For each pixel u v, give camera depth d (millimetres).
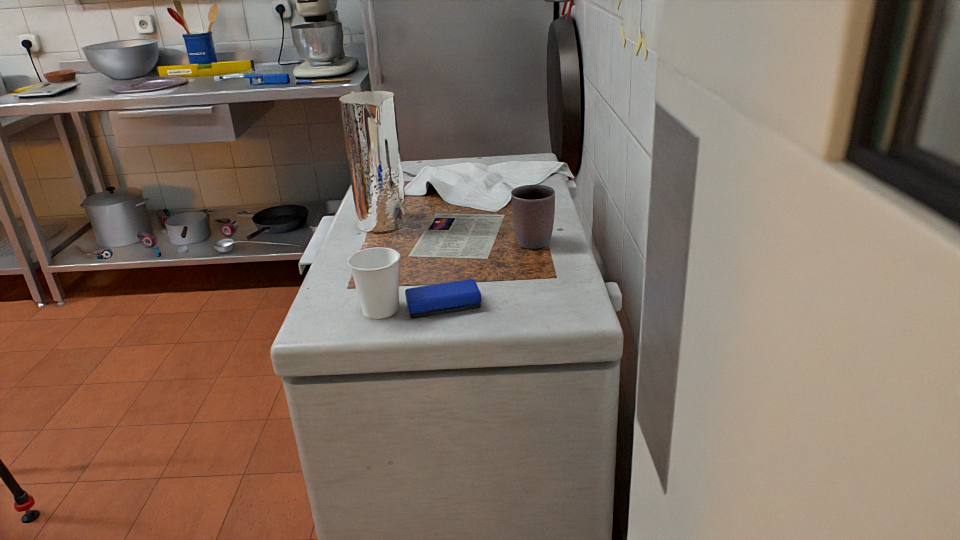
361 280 1005
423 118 2536
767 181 326
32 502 1840
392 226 1342
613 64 1473
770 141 320
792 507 319
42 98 2630
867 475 254
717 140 389
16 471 2035
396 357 984
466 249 1245
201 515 1832
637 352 1382
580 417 1033
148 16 3011
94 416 2258
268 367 2461
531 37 2406
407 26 2390
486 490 1099
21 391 2416
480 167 1652
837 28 256
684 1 434
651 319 562
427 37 2406
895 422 234
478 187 1527
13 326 2855
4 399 2377
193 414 2236
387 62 2445
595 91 1722
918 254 217
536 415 1031
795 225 300
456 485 1094
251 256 2880
